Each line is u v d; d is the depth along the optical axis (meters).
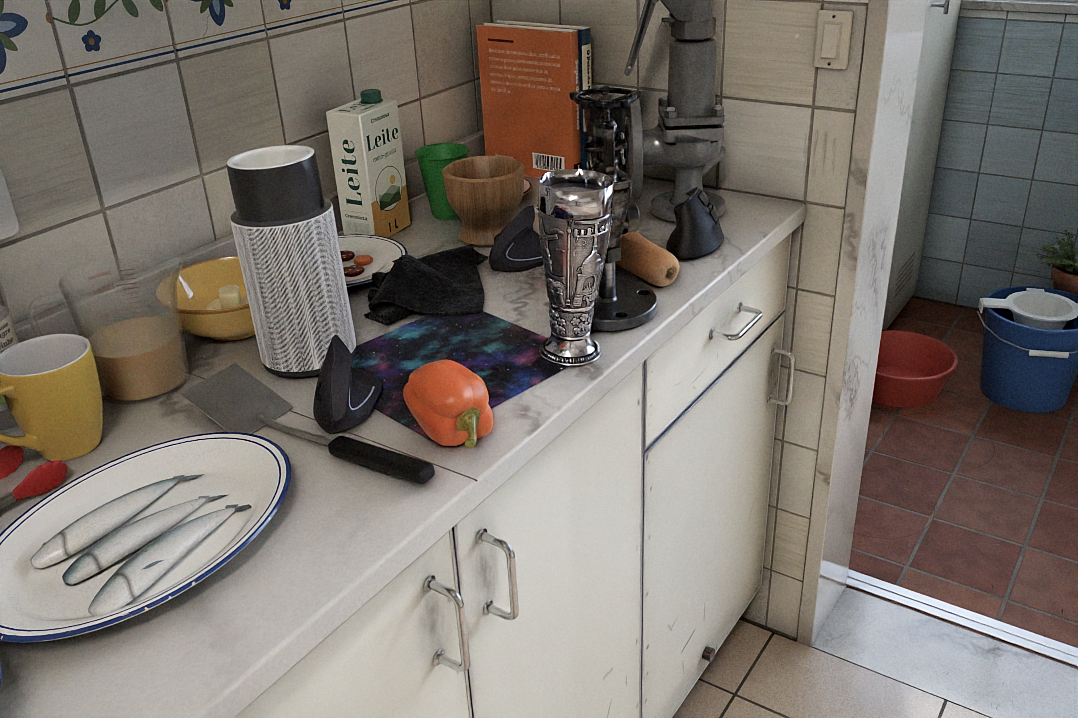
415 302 1.237
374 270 1.364
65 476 0.946
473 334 1.184
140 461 0.937
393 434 1.000
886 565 2.126
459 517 0.911
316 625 0.774
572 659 1.252
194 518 0.878
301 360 1.094
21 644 0.758
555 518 1.119
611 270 1.197
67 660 0.741
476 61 1.723
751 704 1.809
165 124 1.237
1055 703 1.781
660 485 1.361
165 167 1.252
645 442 1.280
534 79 1.626
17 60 1.067
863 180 1.472
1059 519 2.238
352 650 0.855
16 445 0.939
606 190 1.019
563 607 1.193
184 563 0.824
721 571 1.688
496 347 1.152
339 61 1.456
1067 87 2.773
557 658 1.213
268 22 1.332
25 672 0.732
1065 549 2.147
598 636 1.305
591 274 1.061
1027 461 2.440
